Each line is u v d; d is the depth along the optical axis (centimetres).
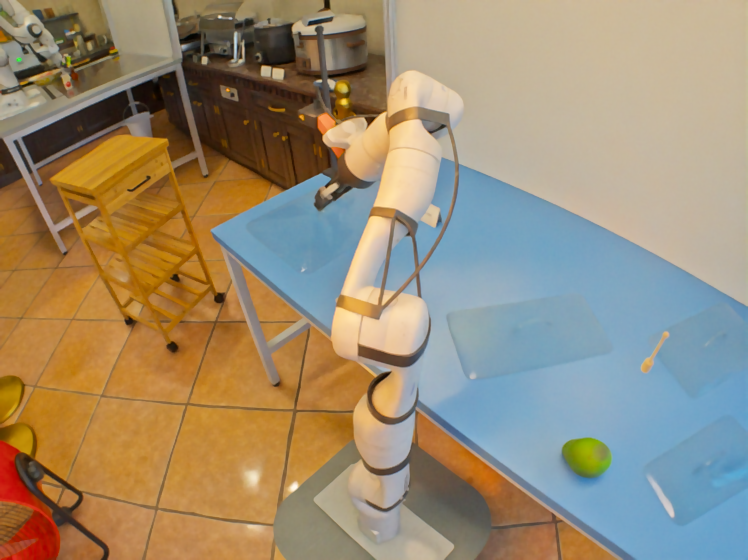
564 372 77.7
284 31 218.6
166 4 214.4
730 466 58.3
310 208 123.3
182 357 180.9
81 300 212.4
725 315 83.8
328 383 168.4
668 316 85.4
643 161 91.4
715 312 84.8
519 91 107.9
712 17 63.6
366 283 52.5
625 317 86.4
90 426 154.2
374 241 52.2
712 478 57.4
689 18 66.2
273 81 208.8
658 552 50.7
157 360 180.0
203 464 143.7
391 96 55.8
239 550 120.5
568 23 85.9
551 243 106.2
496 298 93.1
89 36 366.0
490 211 117.7
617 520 55.6
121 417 158.0
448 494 104.6
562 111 101.6
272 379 164.1
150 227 154.6
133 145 148.6
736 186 75.4
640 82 81.2
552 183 116.2
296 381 169.8
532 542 117.2
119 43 327.5
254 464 143.8
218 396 165.6
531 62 100.0
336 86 143.6
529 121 110.9
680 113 77.7
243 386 168.9
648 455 62.8
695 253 91.3
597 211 109.5
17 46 312.3
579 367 78.2
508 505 127.7
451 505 102.3
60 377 173.1
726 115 70.1
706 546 50.2
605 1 76.1
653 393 71.7
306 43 192.6
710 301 87.5
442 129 57.5
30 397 164.2
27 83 321.7
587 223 112.1
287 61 232.7
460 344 84.6
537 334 85.0
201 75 275.5
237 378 171.8
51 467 139.0
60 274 231.8
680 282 93.0
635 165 93.7
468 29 107.5
